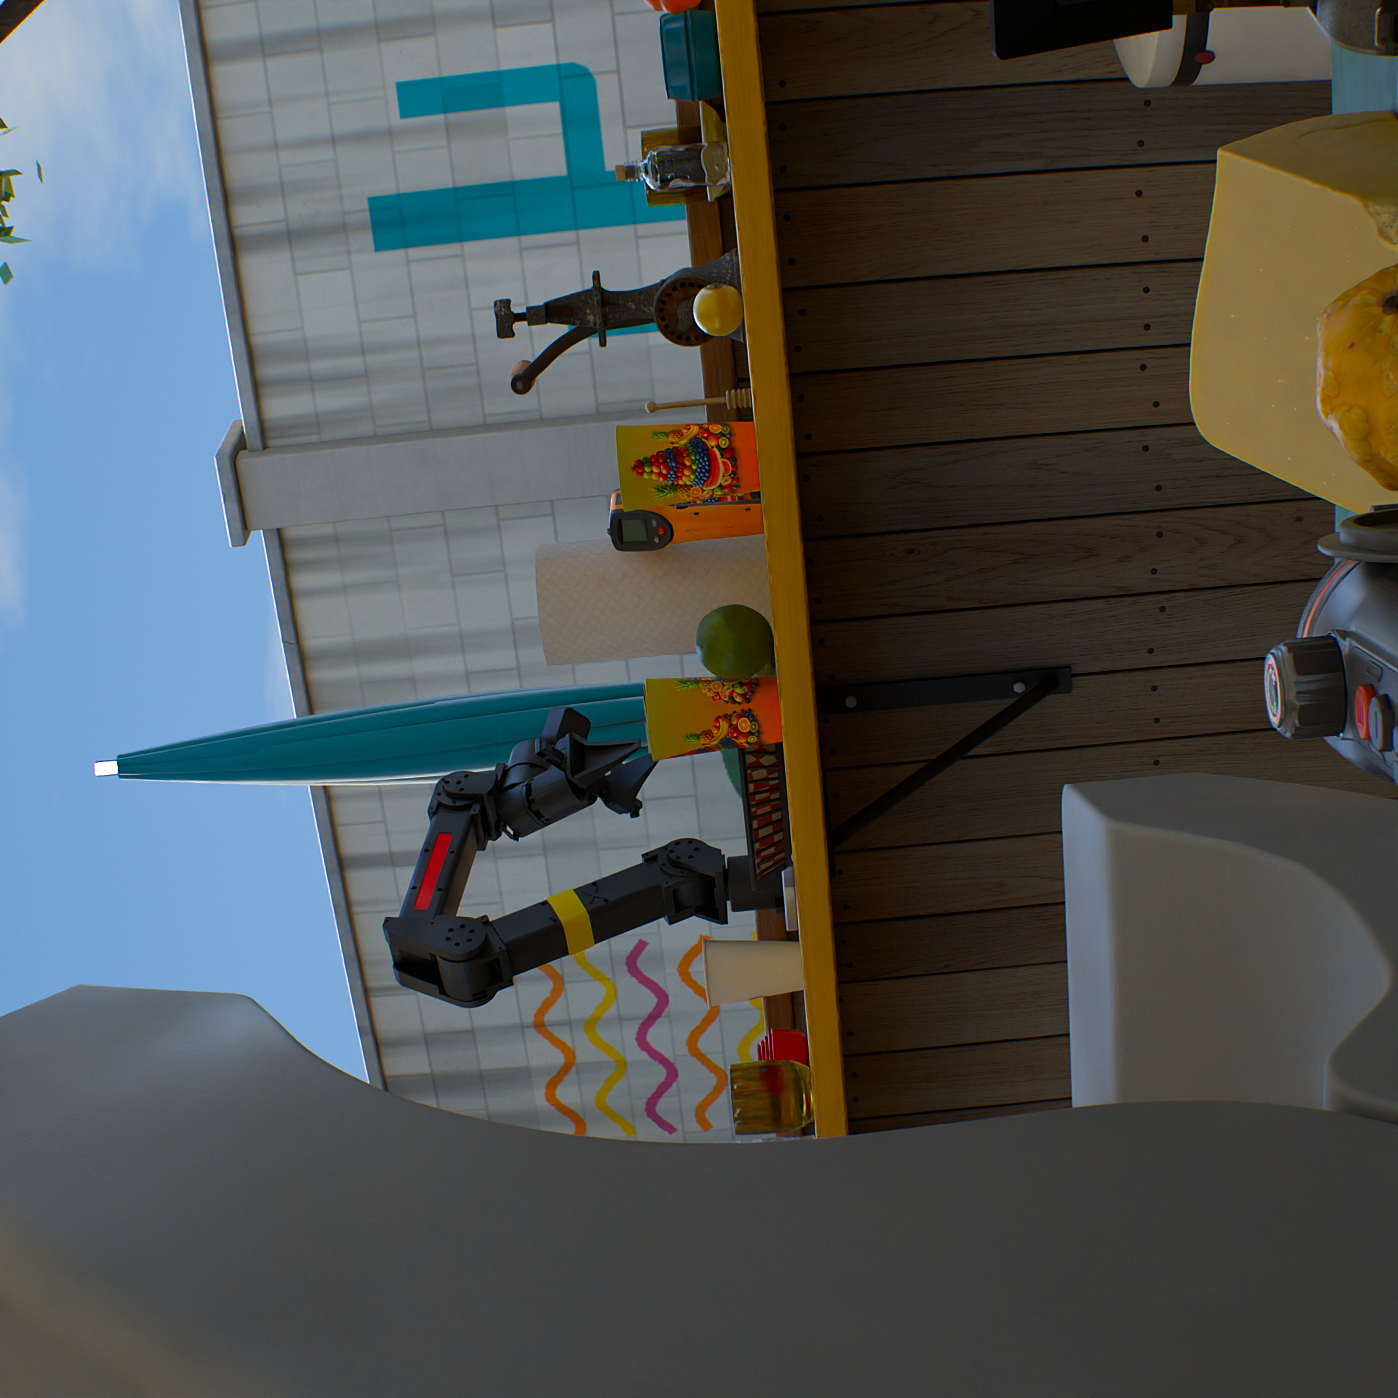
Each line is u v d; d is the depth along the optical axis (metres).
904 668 2.617
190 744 5.566
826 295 2.423
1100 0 0.635
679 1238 0.104
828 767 2.671
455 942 2.469
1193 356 0.734
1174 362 2.456
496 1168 0.112
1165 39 1.828
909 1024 2.829
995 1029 2.835
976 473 2.513
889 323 2.437
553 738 2.674
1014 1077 2.867
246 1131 0.120
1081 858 0.181
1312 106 2.330
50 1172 0.119
